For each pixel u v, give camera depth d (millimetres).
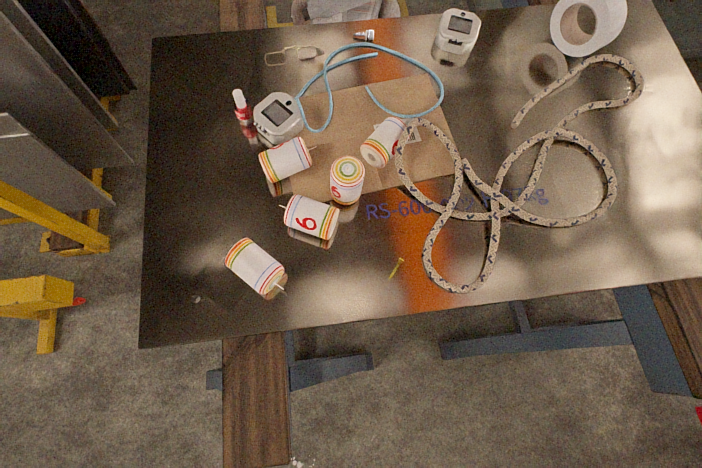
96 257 1223
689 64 1529
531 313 1186
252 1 774
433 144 636
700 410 1009
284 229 586
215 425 1067
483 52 710
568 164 633
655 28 737
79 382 1098
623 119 665
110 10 1575
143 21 1558
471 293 558
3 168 942
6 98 922
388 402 1094
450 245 582
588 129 656
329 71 689
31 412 1070
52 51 986
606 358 1144
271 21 1568
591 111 669
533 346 845
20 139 855
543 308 1191
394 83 677
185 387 1098
